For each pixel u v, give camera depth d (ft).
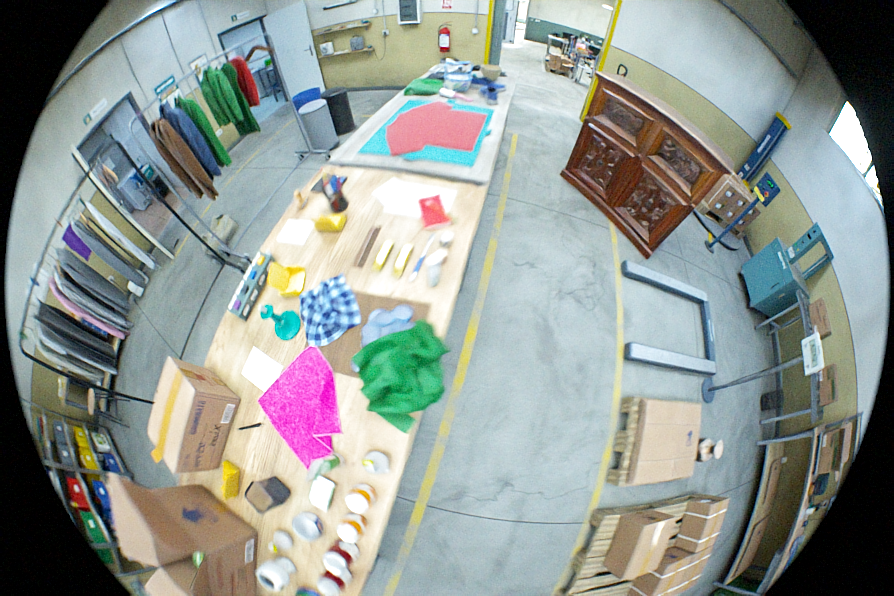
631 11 3.992
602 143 5.572
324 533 1.340
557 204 6.938
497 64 9.266
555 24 20.875
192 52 3.795
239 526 1.089
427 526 3.320
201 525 0.743
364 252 2.656
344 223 2.855
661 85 6.282
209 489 1.294
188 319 5.025
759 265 4.648
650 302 5.478
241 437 1.682
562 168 7.835
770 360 4.156
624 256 6.139
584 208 6.927
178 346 4.606
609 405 4.362
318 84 10.764
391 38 8.345
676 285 5.443
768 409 3.038
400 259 2.556
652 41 4.707
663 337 5.013
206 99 3.170
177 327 4.871
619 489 3.423
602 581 1.964
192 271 5.805
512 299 5.512
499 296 5.543
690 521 2.051
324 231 2.813
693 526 1.866
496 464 3.941
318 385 2.003
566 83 13.438
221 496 1.297
